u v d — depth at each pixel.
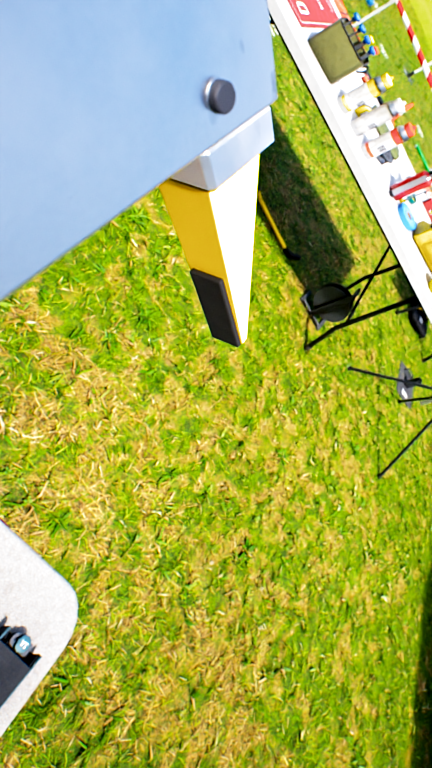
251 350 1.968
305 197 2.868
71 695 1.056
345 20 1.728
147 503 1.355
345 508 2.185
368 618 2.070
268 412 1.934
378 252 3.648
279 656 1.586
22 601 0.458
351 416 2.499
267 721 1.467
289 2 1.654
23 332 1.214
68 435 1.228
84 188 0.063
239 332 0.147
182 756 1.218
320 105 1.696
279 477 1.866
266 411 1.926
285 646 1.622
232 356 1.857
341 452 2.306
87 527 1.196
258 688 1.476
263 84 0.094
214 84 0.079
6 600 0.448
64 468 1.194
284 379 2.099
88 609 1.139
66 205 0.062
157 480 1.405
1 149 0.052
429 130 7.407
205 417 1.640
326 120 1.716
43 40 0.052
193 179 0.103
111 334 1.429
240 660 1.453
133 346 1.482
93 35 0.057
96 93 0.060
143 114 0.068
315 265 2.696
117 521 1.265
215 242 0.118
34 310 1.255
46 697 1.008
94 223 0.067
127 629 1.201
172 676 1.260
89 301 1.401
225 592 1.484
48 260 0.062
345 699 1.789
